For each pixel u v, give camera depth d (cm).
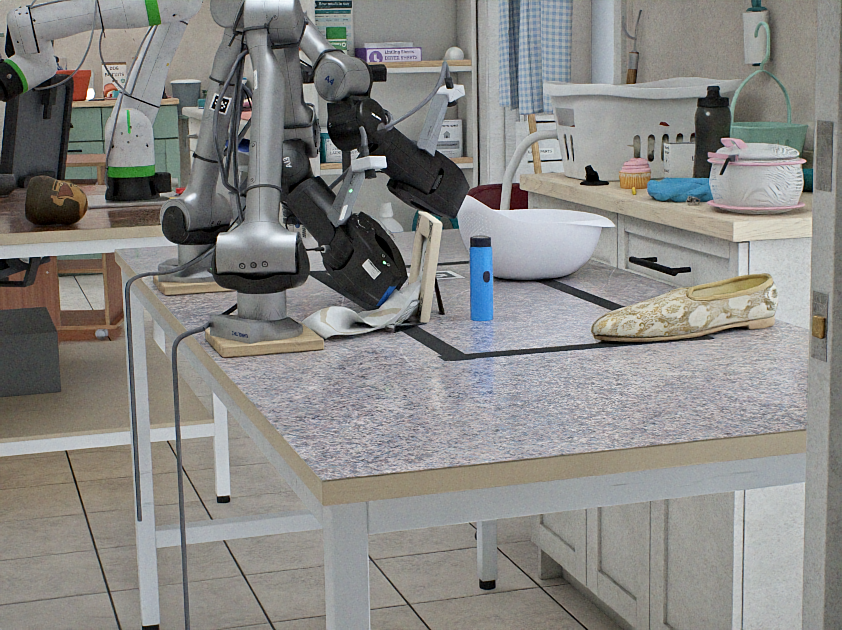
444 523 146.7
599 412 164.5
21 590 340.2
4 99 430.7
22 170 528.3
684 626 269.4
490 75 470.9
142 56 449.8
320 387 178.9
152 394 425.3
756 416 161.4
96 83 831.2
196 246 249.2
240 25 237.3
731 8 323.5
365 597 145.5
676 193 264.4
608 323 200.1
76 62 826.3
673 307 202.4
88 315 643.3
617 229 283.0
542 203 317.9
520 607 324.0
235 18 236.1
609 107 299.7
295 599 331.3
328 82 228.4
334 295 242.7
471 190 384.8
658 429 156.9
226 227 253.5
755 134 286.1
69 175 783.1
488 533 332.4
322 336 206.1
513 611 321.9
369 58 465.3
